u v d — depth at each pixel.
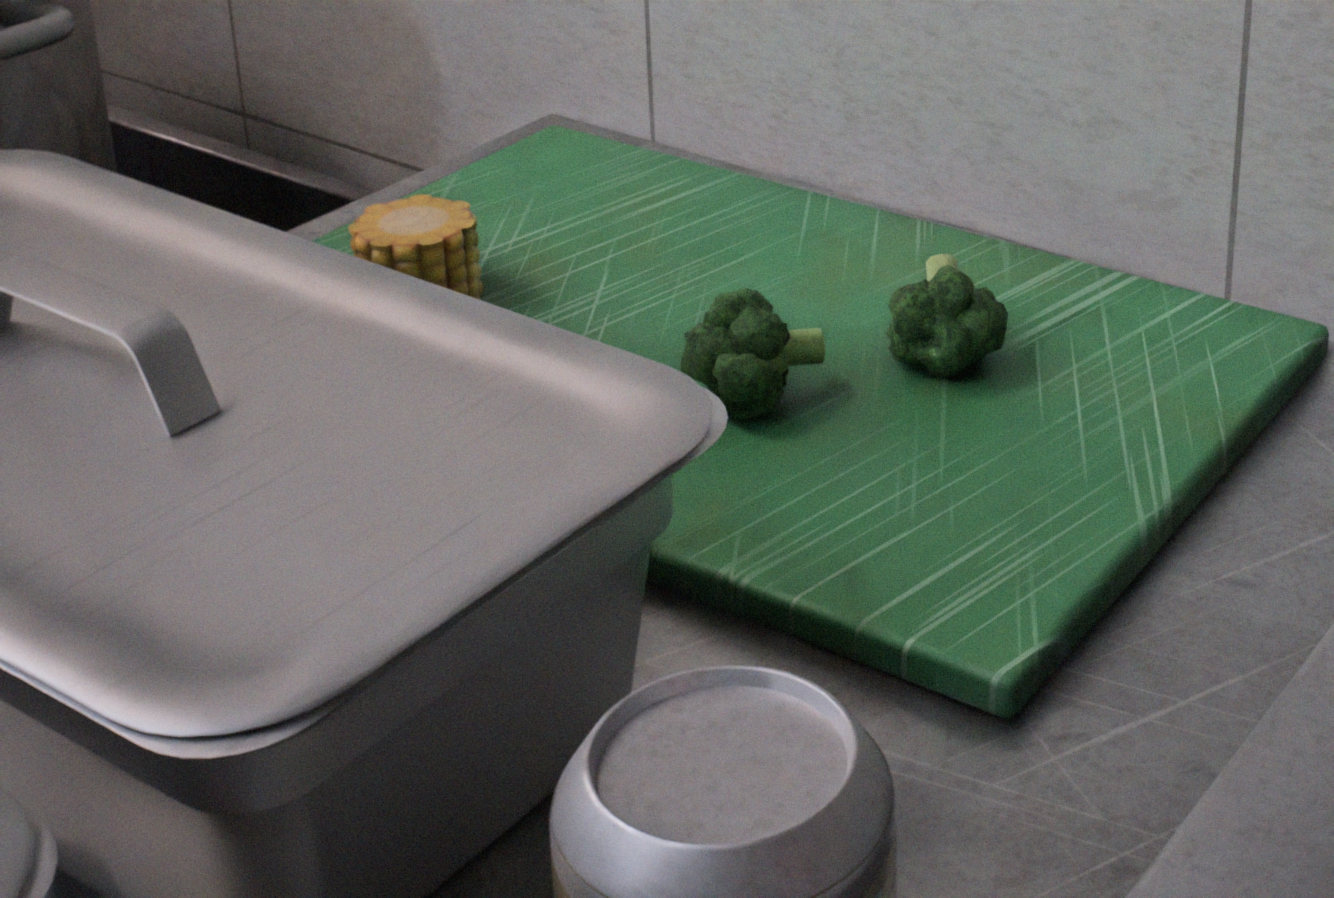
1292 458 0.695
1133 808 0.532
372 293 0.584
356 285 0.588
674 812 0.372
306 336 0.566
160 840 0.456
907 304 0.705
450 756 0.483
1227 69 0.779
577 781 0.377
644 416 0.522
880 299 0.770
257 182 1.068
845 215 0.841
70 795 0.474
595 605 0.517
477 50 1.009
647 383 0.537
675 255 0.804
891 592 0.595
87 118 0.946
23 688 0.453
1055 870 0.511
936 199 0.879
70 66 0.925
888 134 0.882
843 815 0.371
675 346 0.734
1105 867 0.512
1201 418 0.690
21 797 0.493
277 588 0.456
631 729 0.394
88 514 0.482
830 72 0.888
